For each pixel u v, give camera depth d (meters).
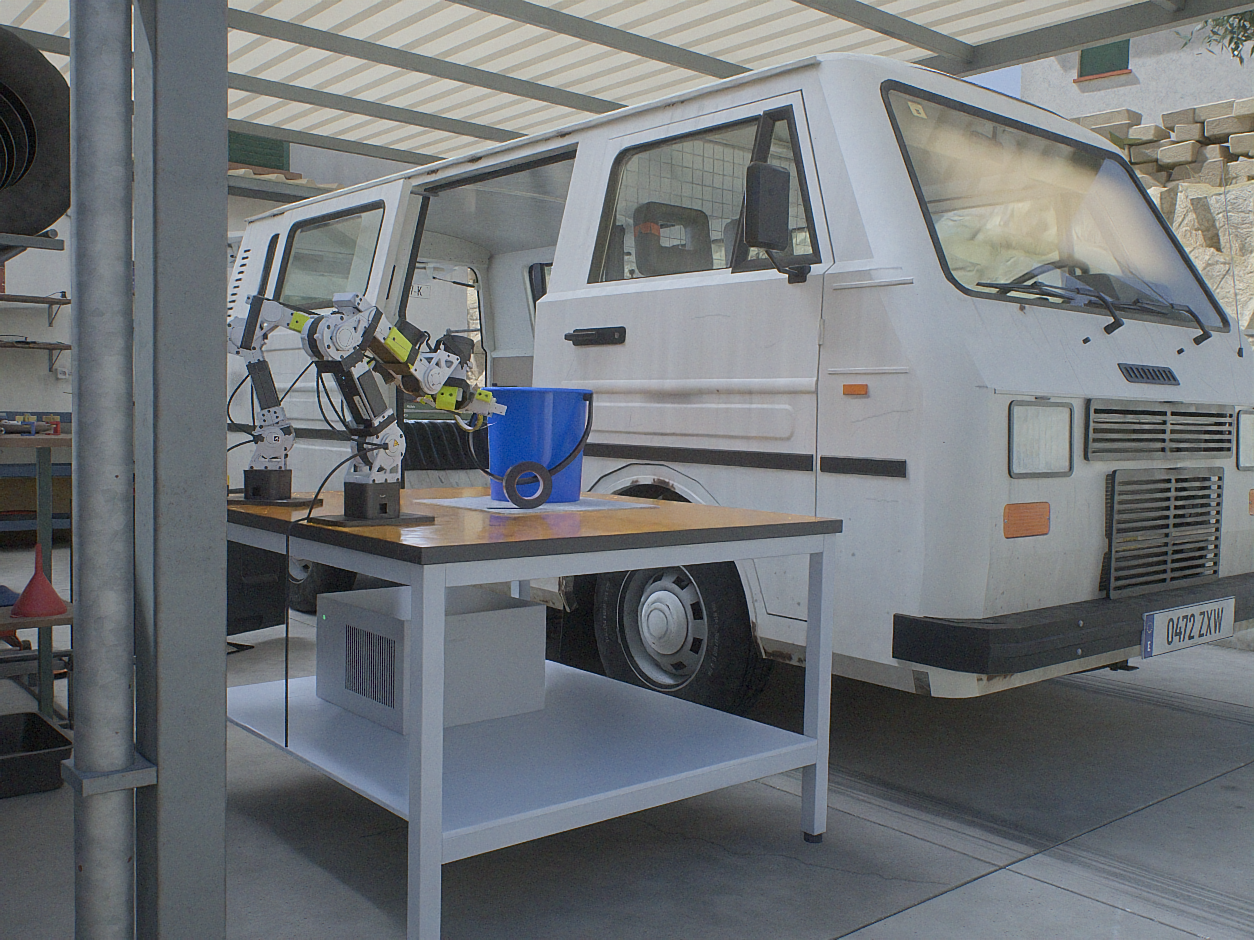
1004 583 2.637
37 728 3.026
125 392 1.268
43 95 3.433
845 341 2.741
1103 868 2.423
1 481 7.390
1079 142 3.632
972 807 2.787
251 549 4.488
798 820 2.670
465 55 6.087
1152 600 2.933
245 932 2.042
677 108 3.413
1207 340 3.509
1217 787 2.983
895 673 2.679
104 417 1.251
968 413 2.544
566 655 3.687
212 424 1.317
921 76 3.165
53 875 2.268
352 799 2.746
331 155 8.698
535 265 6.439
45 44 5.854
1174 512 3.093
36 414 7.055
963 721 3.581
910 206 2.776
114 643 1.272
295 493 2.893
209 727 1.336
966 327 2.651
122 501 1.269
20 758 2.698
